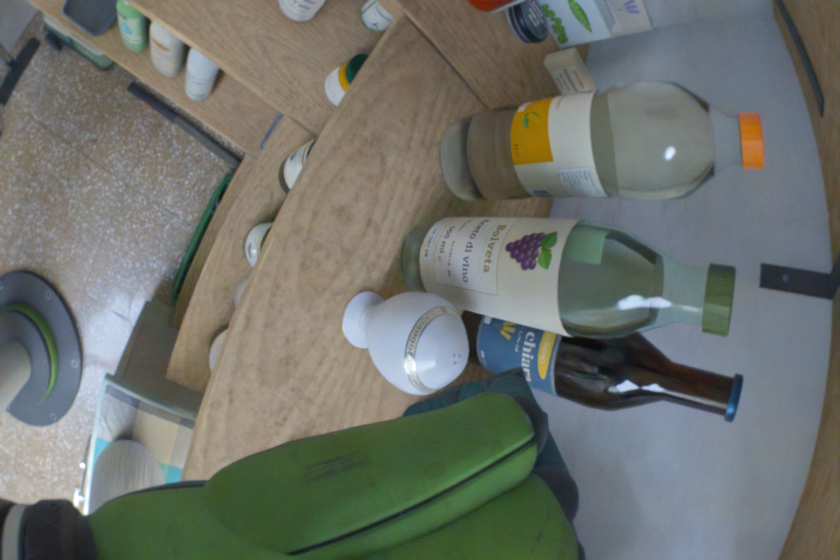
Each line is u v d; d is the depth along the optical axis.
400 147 0.292
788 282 0.198
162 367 0.571
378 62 0.267
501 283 0.213
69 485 0.763
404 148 0.295
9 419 0.589
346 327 0.274
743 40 0.283
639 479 0.250
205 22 0.429
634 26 0.398
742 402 0.206
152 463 0.356
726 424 0.210
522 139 0.242
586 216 0.410
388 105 0.279
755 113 0.127
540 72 0.416
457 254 0.243
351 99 0.257
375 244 0.288
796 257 0.197
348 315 0.273
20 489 0.571
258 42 0.497
